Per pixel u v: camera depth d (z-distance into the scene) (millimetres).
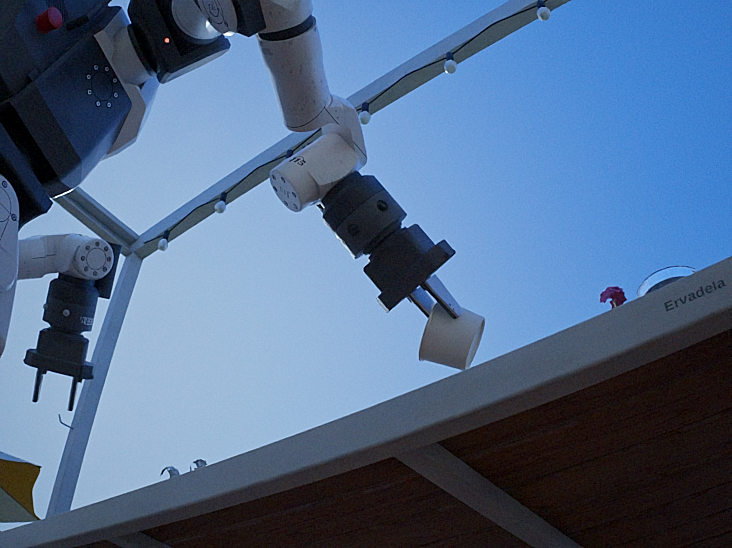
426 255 892
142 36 986
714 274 442
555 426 575
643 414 554
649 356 458
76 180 940
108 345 2685
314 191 917
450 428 526
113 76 981
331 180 913
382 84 2430
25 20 845
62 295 1114
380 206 904
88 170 964
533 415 555
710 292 436
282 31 779
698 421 568
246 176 2655
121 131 1024
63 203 2808
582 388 486
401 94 2410
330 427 590
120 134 1025
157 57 979
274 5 756
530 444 588
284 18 770
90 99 938
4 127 862
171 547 795
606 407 554
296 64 807
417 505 678
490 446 591
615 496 662
